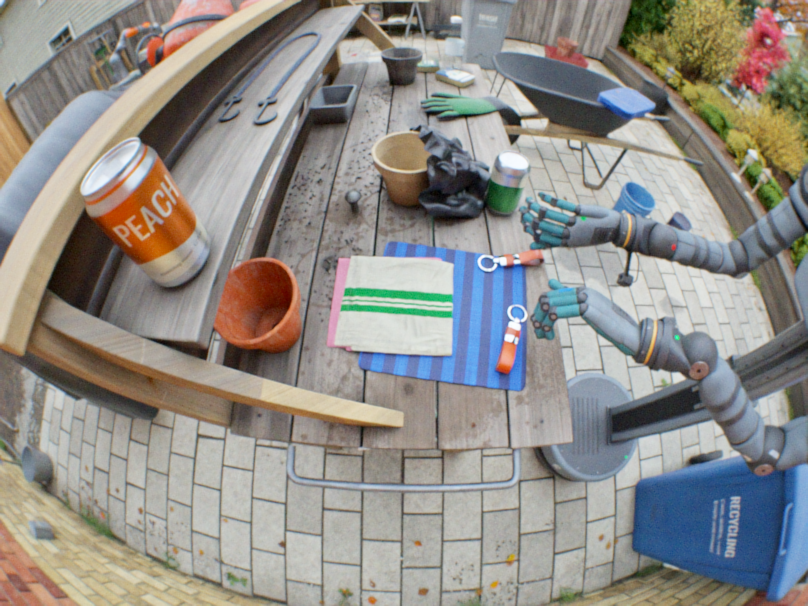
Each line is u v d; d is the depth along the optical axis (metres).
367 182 0.632
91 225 0.198
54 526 0.596
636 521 1.014
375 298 0.499
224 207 0.272
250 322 0.466
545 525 1.075
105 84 2.665
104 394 0.827
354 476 1.181
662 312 1.523
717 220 1.946
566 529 1.059
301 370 0.457
